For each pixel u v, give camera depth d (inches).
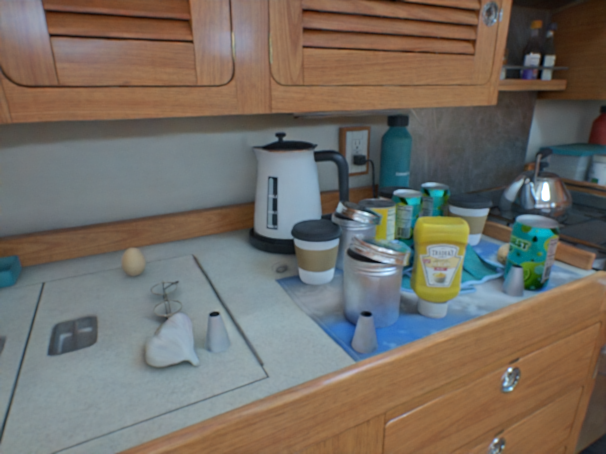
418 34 26.91
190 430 13.28
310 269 25.46
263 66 22.48
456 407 20.72
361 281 20.39
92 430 15.00
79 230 30.78
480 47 29.69
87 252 31.51
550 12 48.51
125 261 26.96
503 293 24.53
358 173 42.34
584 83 46.71
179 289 25.89
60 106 18.58
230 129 35.31
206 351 19.55
